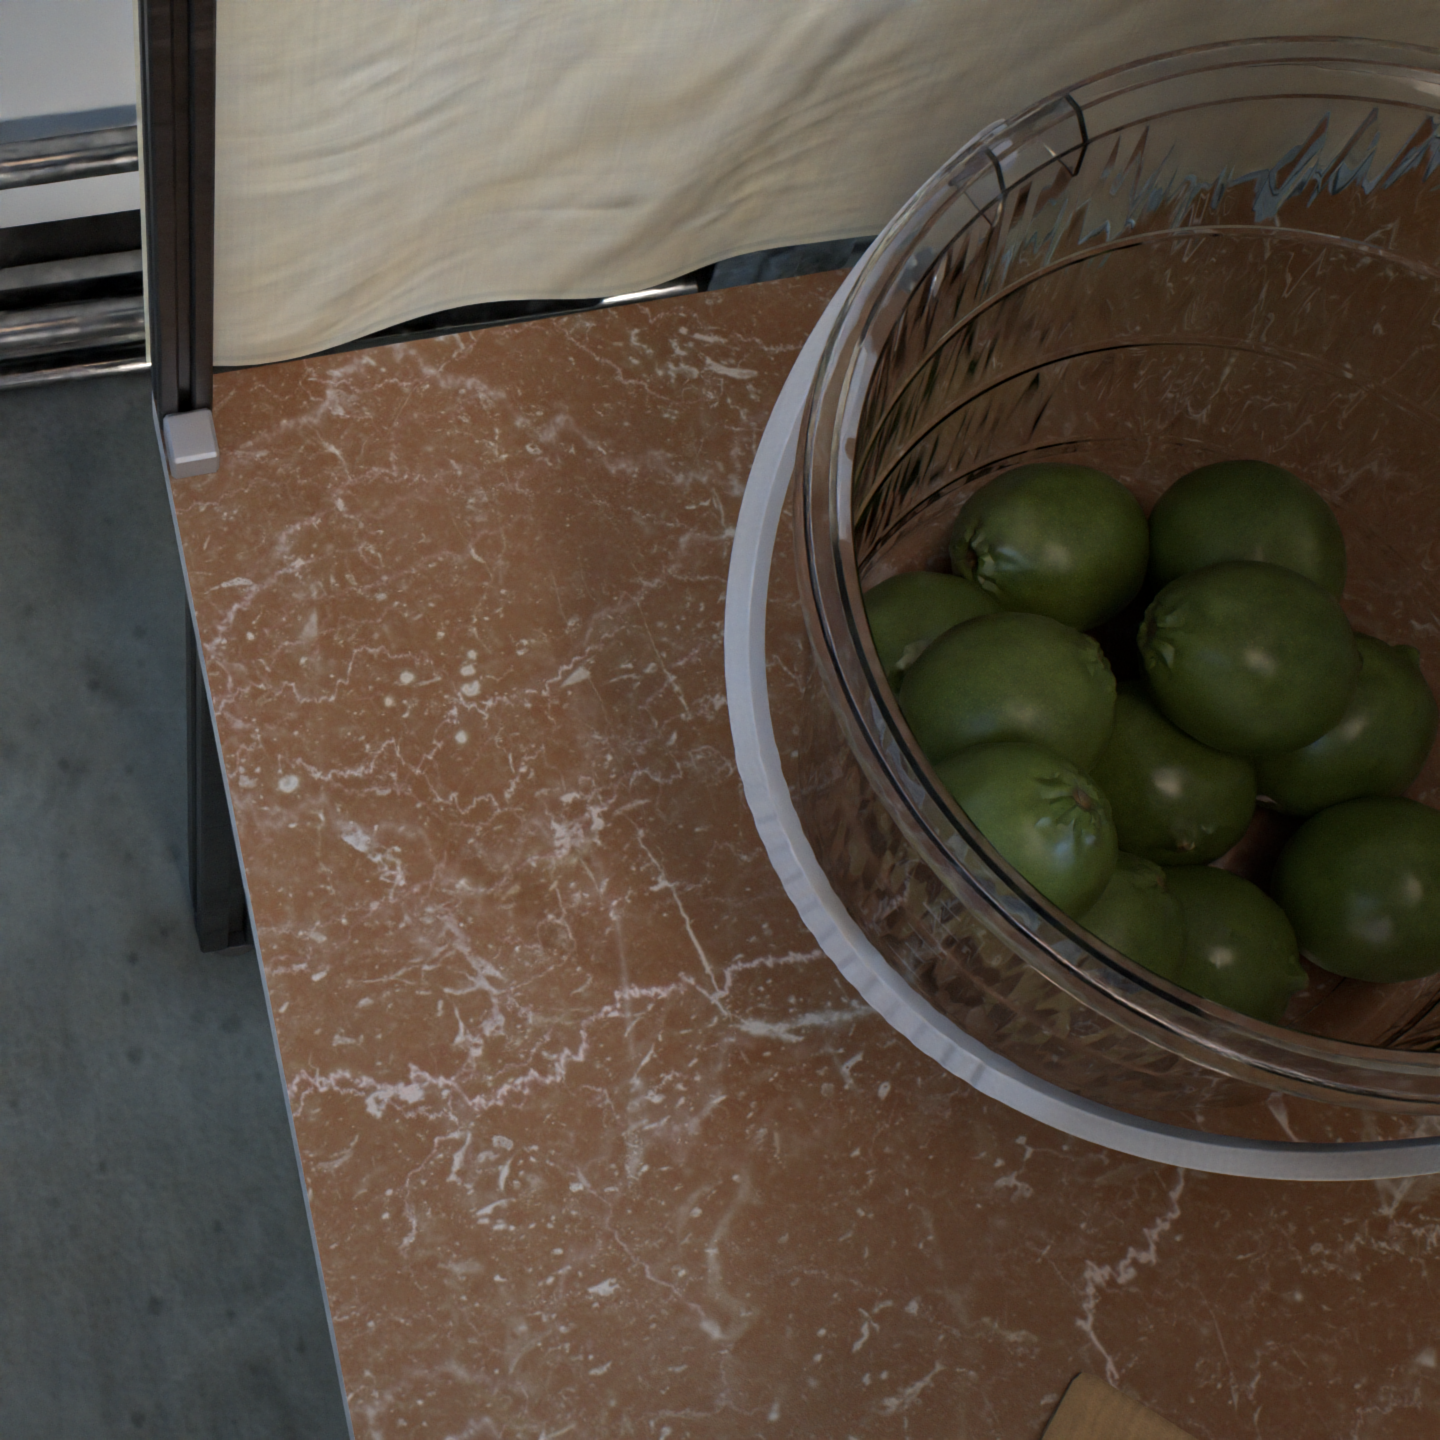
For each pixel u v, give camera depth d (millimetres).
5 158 1670
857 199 1141
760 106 1052
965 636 993
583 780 1097
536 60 997
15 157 1670
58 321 1865
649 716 1105
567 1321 1027
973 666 981
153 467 1955
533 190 1084
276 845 1093
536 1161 1047
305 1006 1070
